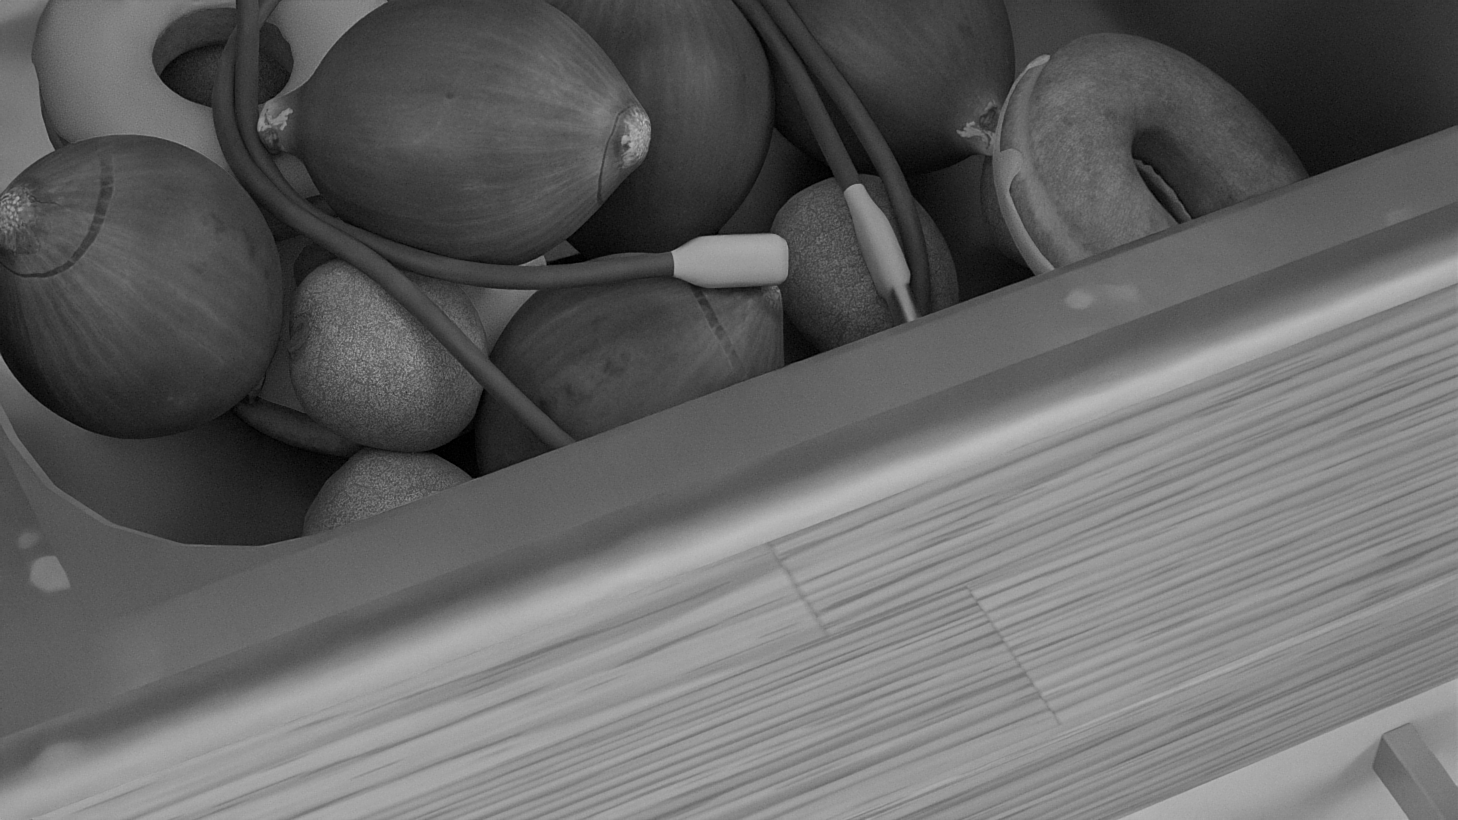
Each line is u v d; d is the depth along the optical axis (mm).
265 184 896
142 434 879
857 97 941
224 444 948
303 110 895
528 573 717
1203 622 712
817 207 940
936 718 700
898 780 692
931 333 754
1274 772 793
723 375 875
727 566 722
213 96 919
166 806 692
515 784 693
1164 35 1006
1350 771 809
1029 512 729
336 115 878
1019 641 710
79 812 691
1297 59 955
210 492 938
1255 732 730
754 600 717
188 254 851
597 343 874
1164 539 724
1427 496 729
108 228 846
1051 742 697
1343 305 755
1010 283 975
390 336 874
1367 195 775
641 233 949
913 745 696
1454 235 766
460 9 871
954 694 703
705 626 714
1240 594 716
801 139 974
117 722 698
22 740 698
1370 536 724
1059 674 705
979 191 995
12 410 954
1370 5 917
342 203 887
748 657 709
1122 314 756
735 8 953
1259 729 729
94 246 846
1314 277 759
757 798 690
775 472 731
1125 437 740
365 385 873
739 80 939
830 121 939
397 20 875
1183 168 921
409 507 730
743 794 691
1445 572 718
